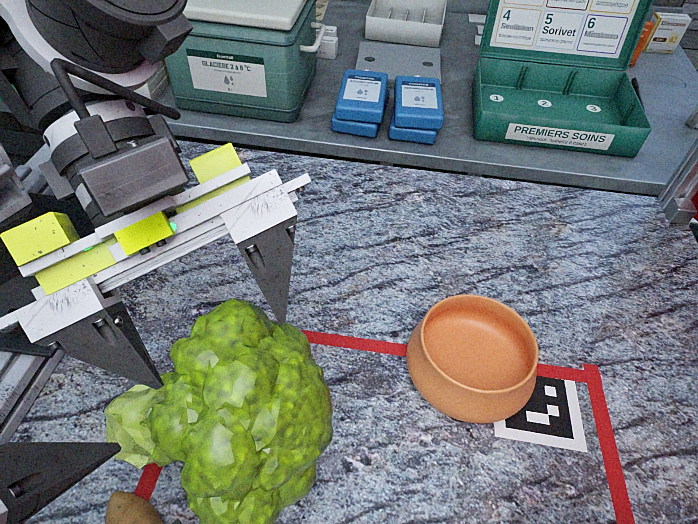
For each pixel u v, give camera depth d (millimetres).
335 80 1166
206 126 1014
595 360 583
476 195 777
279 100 997
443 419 525
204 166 319
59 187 294
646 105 1145
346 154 1008
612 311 633
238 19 892
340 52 1262
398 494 473
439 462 495
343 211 739
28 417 509
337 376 554
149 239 282
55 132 279
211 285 633
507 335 578
